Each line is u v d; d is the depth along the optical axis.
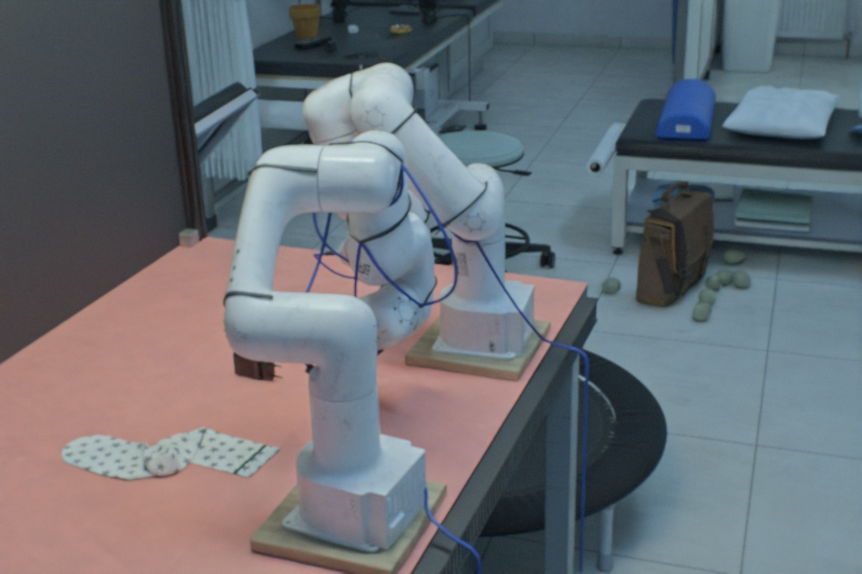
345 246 1.811
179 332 1.911
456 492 1.461
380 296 1.531
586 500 2.602
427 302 1.543
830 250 4.505
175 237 2.250
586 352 3.267
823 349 3.744
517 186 5.310
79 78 1.918
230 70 4.441
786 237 4.334
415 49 4.788
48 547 1.379
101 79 1.973
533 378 1.737
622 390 3.059
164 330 1.919
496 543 2.848
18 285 1.837
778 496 2.997
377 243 1.477
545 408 1.724
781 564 2.741
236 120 3.208
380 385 1.724
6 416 1.671
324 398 1.299
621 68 7.360
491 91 6.918
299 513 1.388
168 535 1.395
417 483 1.375
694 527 2.885
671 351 3.761
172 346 1.864
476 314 1.736
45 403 1.703
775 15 6.985
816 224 4.420
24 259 1.843
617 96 6.729
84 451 1.572
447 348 1.780
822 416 3.359
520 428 1.605
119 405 1.691
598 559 2.734
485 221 1.604
